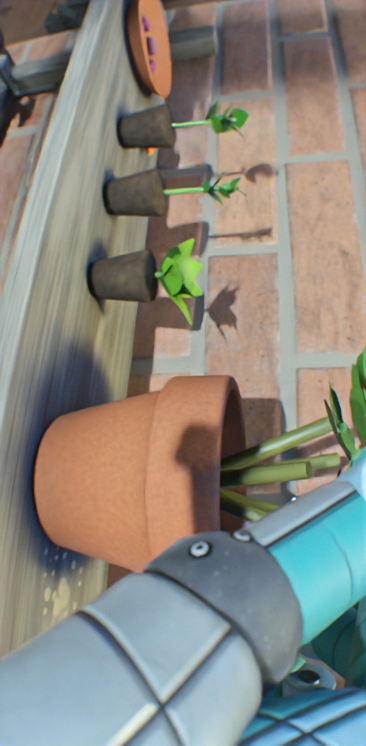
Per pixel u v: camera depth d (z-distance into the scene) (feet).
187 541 0.249
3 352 0.864
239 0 2.161
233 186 1.209
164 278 1.159
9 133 2.101
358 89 1.747
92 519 0.839
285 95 1.818
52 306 0.995
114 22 1.336
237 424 1.076
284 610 0.224
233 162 1.722
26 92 2.126
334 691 0.206
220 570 0.225
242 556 0.234
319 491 0.300
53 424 0.951
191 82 1.953
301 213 1.575
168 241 1.646
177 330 1.507
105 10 1.269
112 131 1.325
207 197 1.693
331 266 1.478
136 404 0.902
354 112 1.710
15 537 0.835
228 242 1.592
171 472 0.769
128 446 0.831
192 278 1.189
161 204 1.246
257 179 1.668
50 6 2.690
